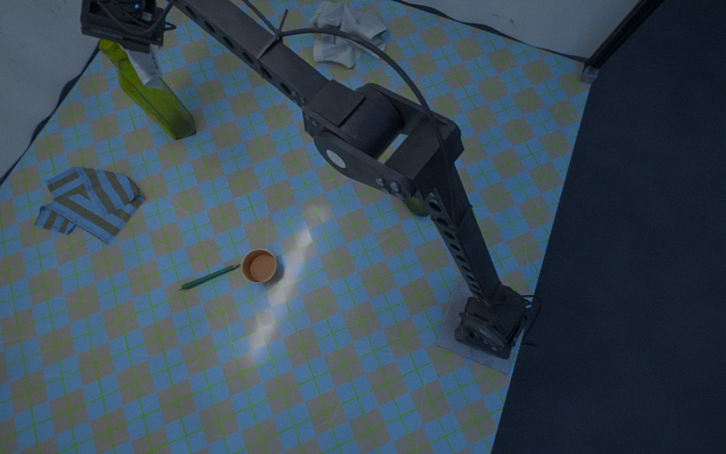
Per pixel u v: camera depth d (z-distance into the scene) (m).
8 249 0.757
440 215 0.367
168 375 0.694
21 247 0.758
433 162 0.308
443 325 0.714
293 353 0.707
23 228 0.769
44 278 0.741
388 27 0.921
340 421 0.675
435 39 0.913
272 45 0.360
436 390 0.691
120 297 0.732
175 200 0.790
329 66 0.888
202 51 0.896
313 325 0.721
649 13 0.709
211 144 0.827
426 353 0.709
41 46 0.777
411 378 0.697
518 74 0.887
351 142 0.333
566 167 0.820
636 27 0.743
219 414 0.676
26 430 0.666
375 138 0.343
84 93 0.860
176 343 0.709
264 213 0.784
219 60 0.889
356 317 0.726
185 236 0.768
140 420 0.672
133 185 0.783
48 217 0.775
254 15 0.927
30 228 0.769
